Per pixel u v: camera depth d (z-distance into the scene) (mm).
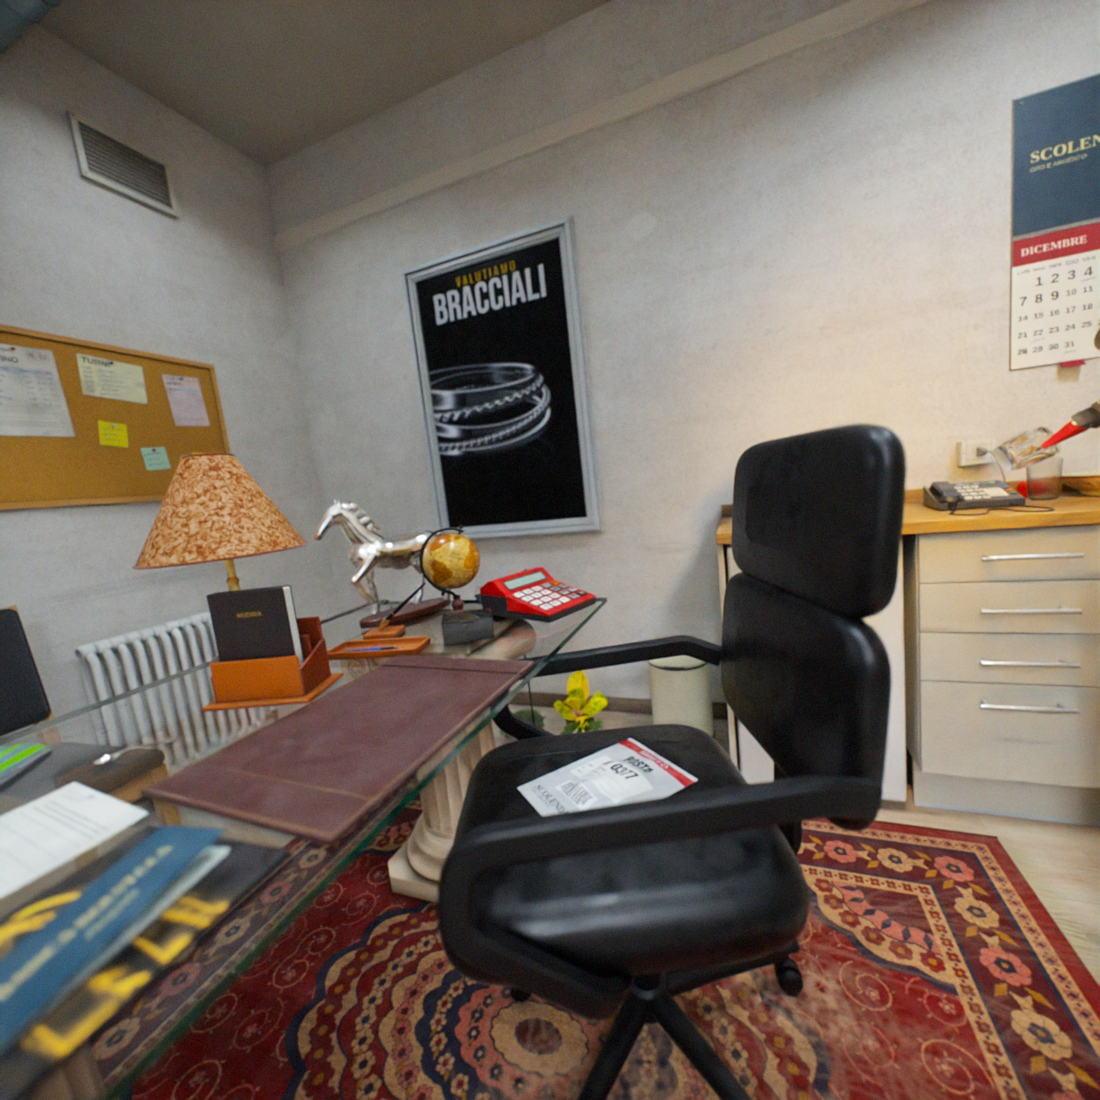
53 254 1741
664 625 2188
